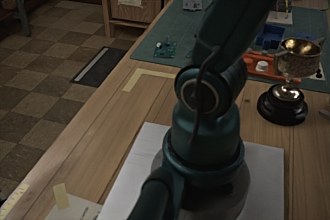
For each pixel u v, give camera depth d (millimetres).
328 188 531
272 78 770
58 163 567
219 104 355
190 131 388
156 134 610
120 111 678
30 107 2118
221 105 355
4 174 1689
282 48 585
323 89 743
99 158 577
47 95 2220
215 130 381
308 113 679
